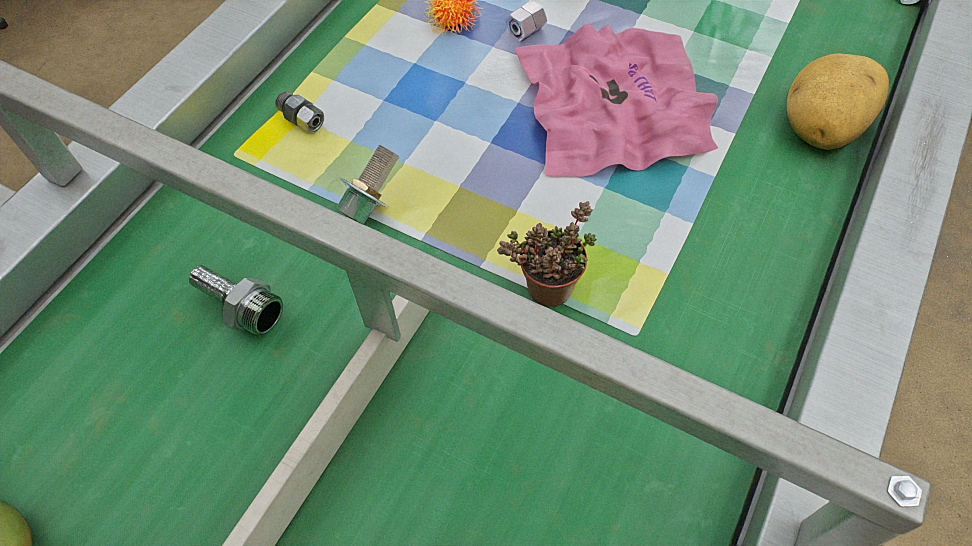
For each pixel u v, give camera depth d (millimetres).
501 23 820
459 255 659
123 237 676
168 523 541
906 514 368
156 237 675
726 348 609
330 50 802
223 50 732
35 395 595
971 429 1425
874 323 563
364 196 650
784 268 649
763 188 695
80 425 582
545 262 573
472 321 438
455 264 655
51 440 575
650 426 575
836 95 670
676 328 619
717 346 610
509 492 550
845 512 405
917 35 812
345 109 755
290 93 737
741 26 812
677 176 703
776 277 644
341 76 780
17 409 589
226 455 567
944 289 1588
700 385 405
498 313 430
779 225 673
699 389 404
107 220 672
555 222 677
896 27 809
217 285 612
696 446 566
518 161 715
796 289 637
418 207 688
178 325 627
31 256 613
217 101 738
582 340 420
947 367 1493
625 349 417
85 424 582
